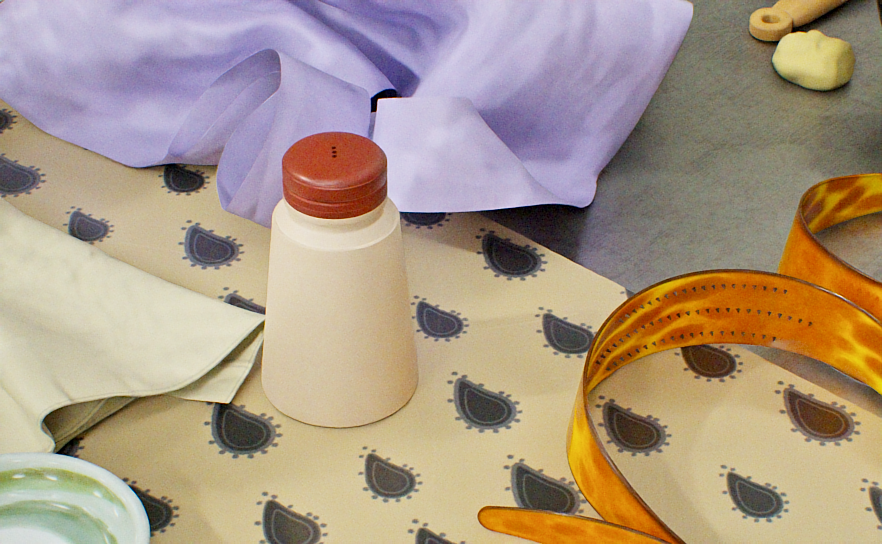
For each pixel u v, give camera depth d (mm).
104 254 803
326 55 878
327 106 818
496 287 810
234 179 829
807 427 740
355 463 719
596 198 872
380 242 697
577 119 859
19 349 714
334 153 691
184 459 719
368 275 700
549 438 732
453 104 791
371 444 728
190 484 708
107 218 847
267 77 834
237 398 749
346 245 692
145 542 650
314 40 879
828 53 946
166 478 711
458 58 840
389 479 712
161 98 900
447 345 778
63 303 778
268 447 725
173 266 819
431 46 898
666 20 829
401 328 726
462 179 792
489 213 861
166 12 880
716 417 744
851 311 743
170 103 901
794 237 795
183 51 876
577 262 832
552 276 817
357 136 702
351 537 687
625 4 827
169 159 865
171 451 723
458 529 691
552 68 832
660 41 832
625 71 838
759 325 771
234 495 704
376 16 890
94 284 785
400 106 801
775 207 869
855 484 714
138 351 753
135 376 734
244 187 800
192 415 740
